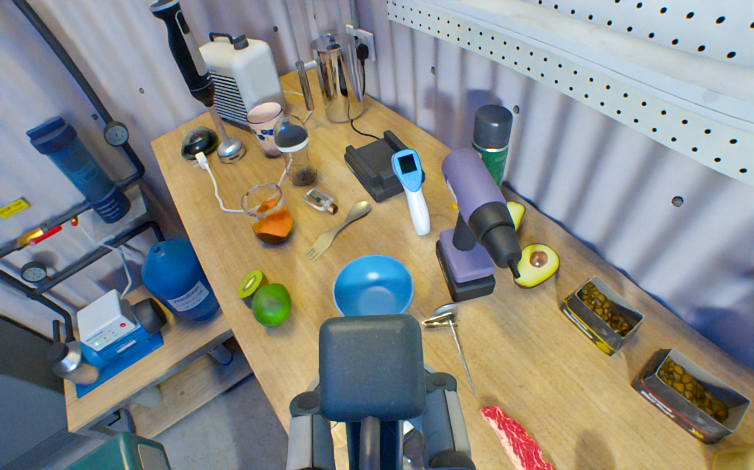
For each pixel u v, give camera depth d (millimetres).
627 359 504
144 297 1312
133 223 1201
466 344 559
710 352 491
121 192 1018
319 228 740
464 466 111
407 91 894
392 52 855
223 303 658
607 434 448
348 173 829
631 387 479
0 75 757
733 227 421
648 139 460
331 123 961
